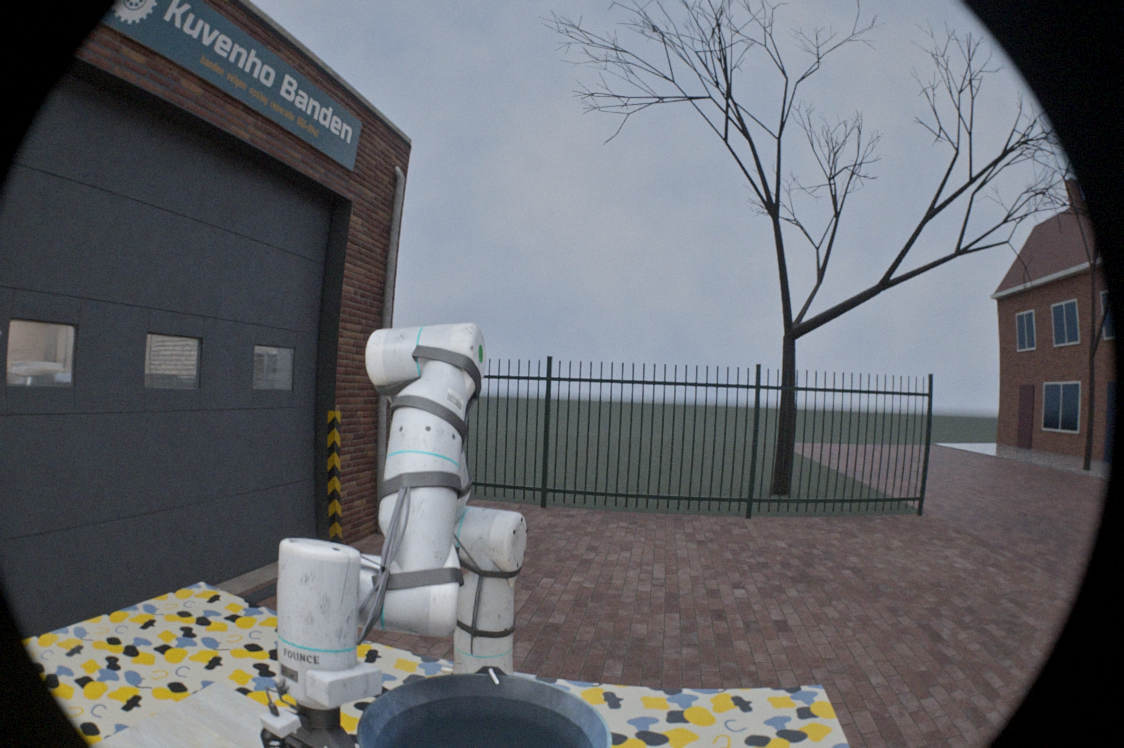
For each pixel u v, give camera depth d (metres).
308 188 3.778
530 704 0.695
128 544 2.217
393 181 4.836
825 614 2.952
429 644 2.677
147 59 1.730
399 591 0.603
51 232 1.589
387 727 0.599
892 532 4.761
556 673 2.437
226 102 2.493
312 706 0.481
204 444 2.950
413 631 0.611
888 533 4.750
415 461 0.687
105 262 2.025
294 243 3.785
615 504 6.291
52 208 1.557
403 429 0.714
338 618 0.510
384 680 1.029
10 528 1.351
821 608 3.064
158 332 2.512
